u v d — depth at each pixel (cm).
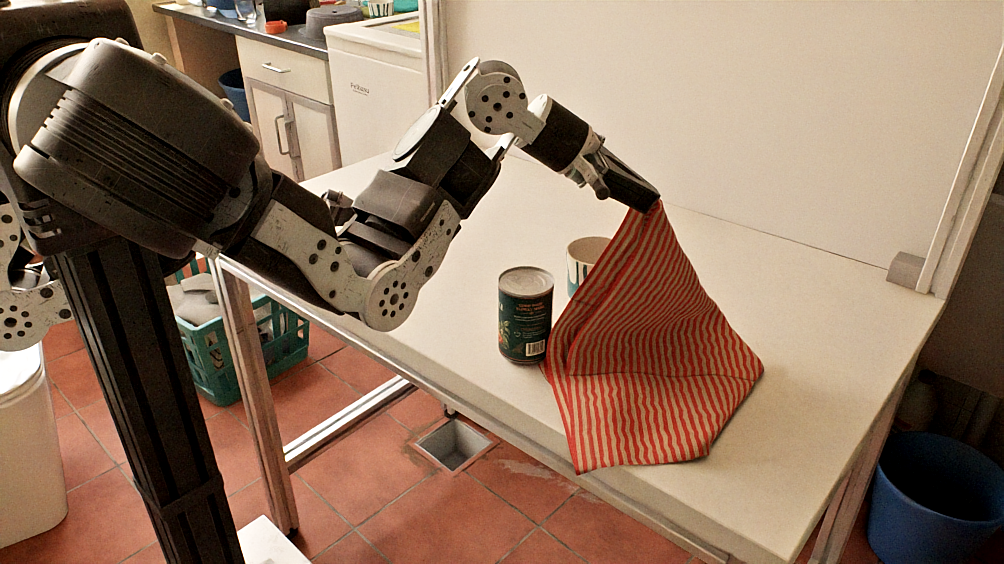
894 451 156.1
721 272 104.2
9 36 43.3
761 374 83.5
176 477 66.1
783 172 109.3
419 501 168.7
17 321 63.2
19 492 152.0
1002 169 139.7
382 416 194.6
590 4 120.2
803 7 98.2
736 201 116.5
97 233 49.0
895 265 99.9
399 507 167.1
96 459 181.3
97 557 155.6
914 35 90.7
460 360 86.2
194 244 42.6
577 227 117.3
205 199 40.5
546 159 66.8
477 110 62.6
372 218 59.2
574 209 123.4
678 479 69.4
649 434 73.9
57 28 44.9
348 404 199.1
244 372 133.8
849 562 153.2
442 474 176.1
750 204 115.0
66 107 37.2
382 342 92.9
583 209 123.4
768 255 108.6
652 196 71.5
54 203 46.2
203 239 44.8
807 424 76.0
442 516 164.8
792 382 82.2
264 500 169.2
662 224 73.2
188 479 67.2
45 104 41.2
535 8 127.9
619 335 83.6
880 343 88.7
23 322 63.5
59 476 158.8
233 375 196.7
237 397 200.1
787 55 102.1
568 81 129.4
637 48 117.5
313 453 155.6
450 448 197.5
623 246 74.7
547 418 77.1
